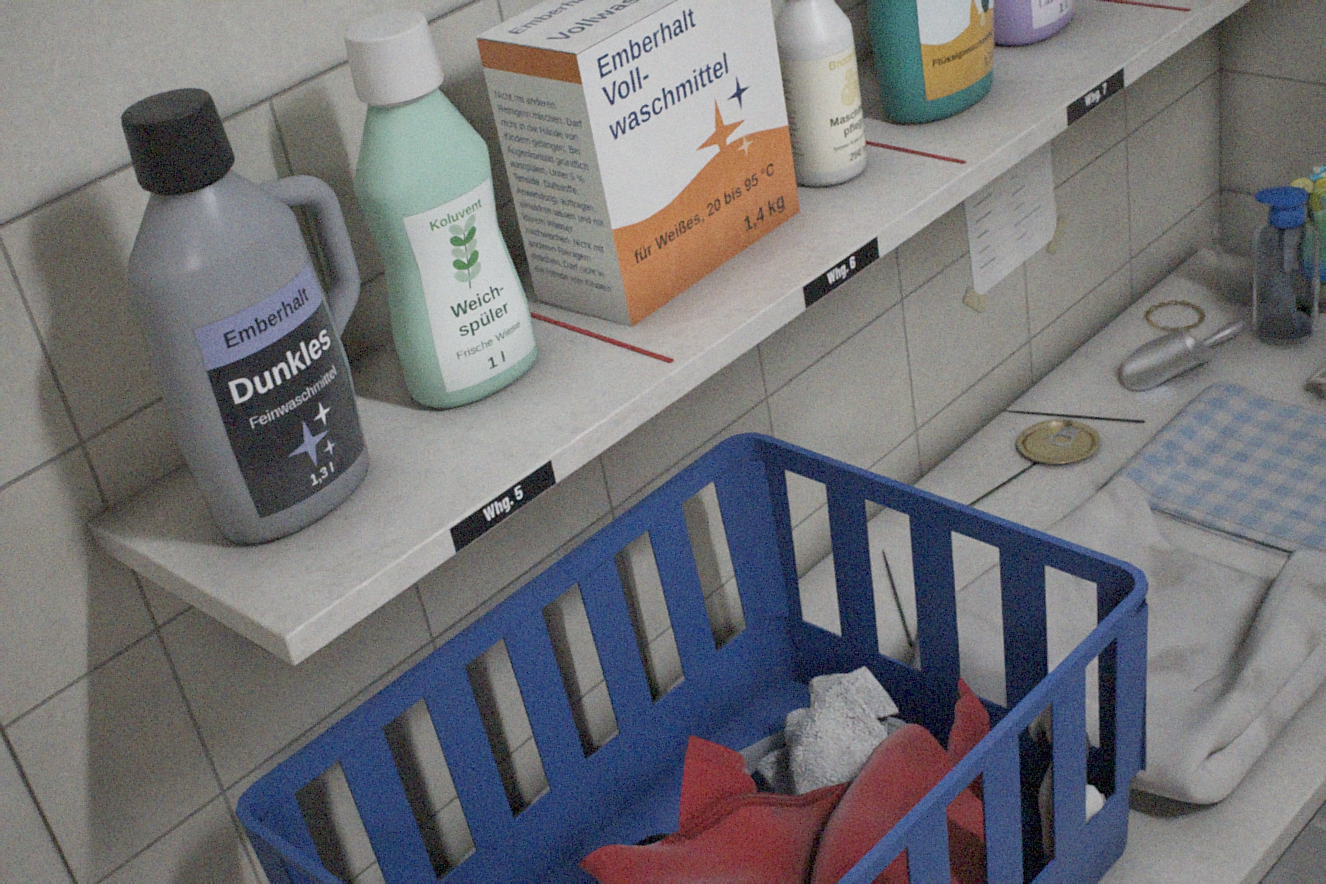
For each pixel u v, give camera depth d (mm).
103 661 1185
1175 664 1508
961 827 1243
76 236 1089
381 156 1101
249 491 1061
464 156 1121
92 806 1209
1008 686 1389
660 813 1474
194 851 1283
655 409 1177
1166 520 1694
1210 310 2000
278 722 1307
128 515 1144
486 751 1353
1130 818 1388
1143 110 1956
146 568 1109
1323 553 1534
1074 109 1444
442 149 1109
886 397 1751
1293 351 1901
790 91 1341
